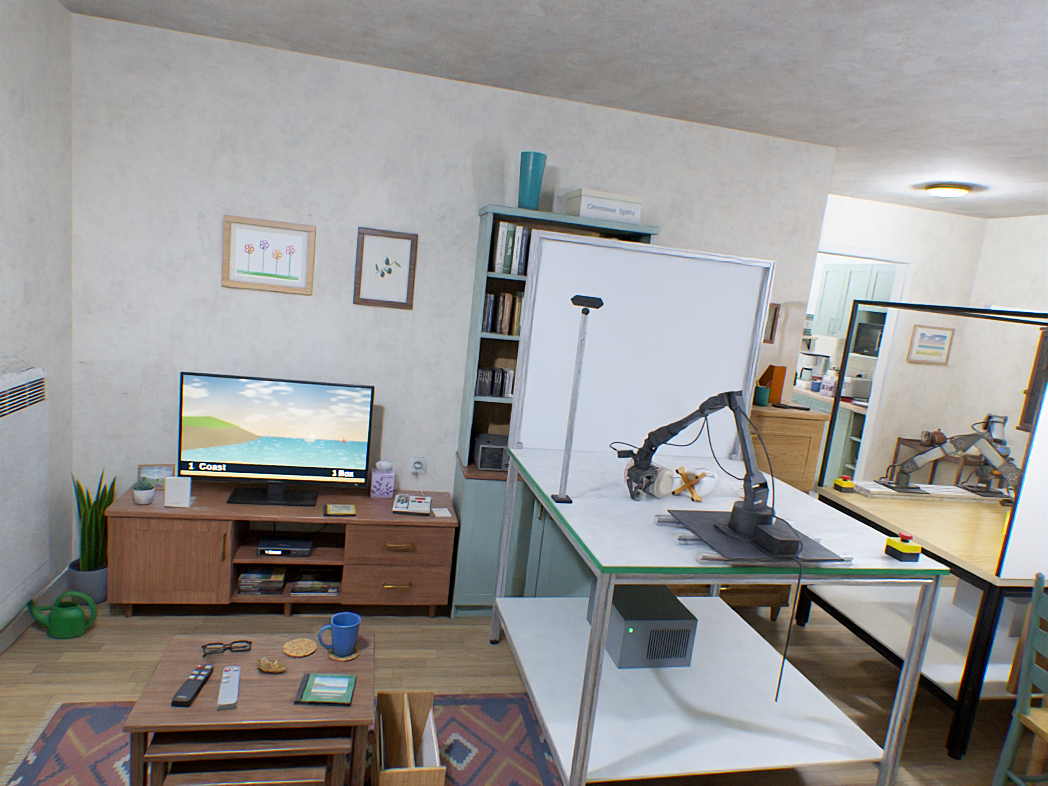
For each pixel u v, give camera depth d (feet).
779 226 11.879
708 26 7.255
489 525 10.469
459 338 11.114
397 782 5.987
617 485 8.400
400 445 11.254
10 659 8.473
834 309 21.325
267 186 10.099
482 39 8.435
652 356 9.940
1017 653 7.947
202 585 9.620
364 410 10.255
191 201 9.931
